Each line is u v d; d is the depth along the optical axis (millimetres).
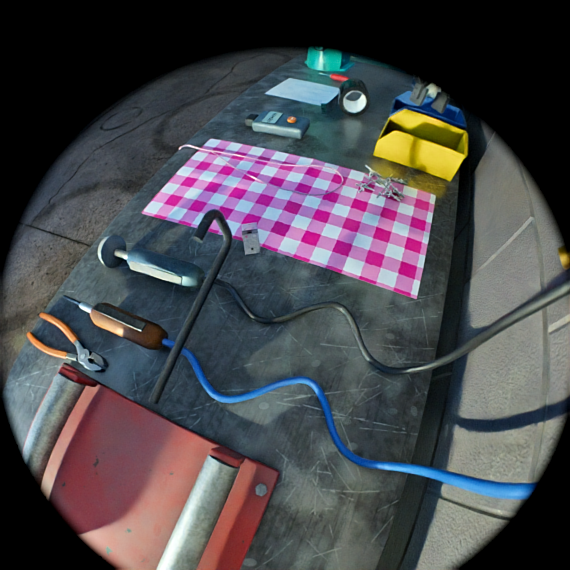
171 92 2448
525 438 219
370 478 335
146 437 344
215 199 527
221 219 333
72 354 391
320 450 349
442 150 504
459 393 376
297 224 498
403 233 489
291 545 305
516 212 358
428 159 537
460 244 573
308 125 614
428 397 475
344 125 640
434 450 383
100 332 416
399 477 334
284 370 391
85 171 1911
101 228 1634
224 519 307
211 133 629
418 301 435
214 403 373
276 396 377
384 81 785
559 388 197
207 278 371
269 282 450
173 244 484
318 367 393
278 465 342
